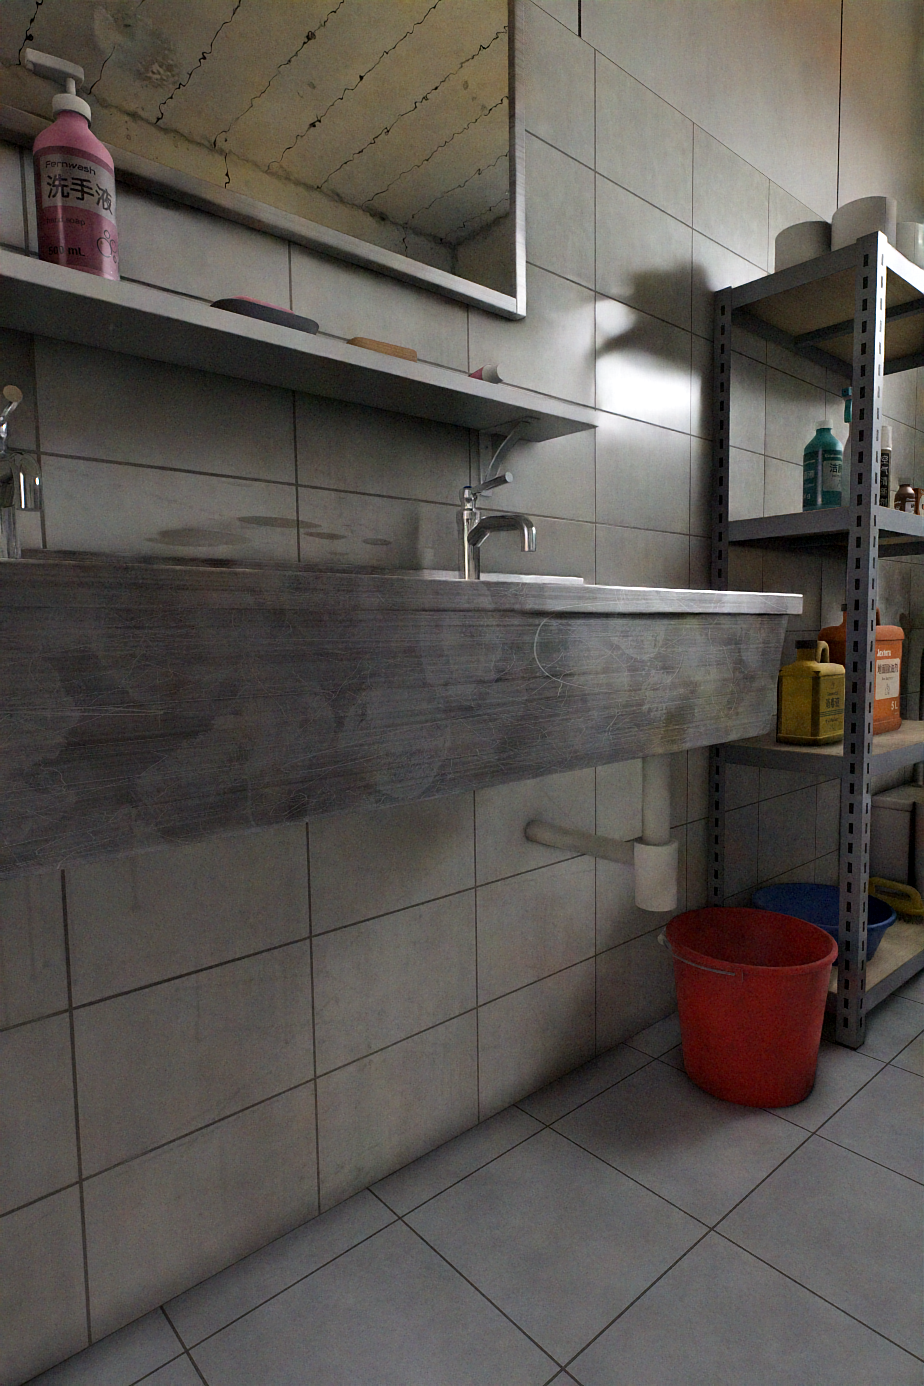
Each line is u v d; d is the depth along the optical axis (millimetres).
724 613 950
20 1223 840
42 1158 851
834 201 1941
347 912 1097
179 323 779
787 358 1828
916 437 2367
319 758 608
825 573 2015
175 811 538
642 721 883
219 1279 986
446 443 1170
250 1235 1023
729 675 992
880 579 2246
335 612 597
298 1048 1056
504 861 1297
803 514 1506
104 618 488
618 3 1372
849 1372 851
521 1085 1353
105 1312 905
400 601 628
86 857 503
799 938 1470
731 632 979
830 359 1957
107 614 488
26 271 682
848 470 1619
